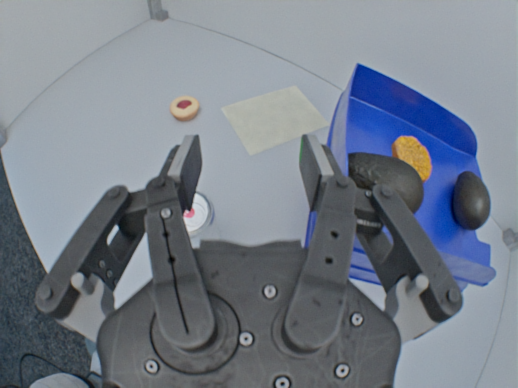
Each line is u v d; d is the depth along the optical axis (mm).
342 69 513
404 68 392
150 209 78
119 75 571
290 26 511
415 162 275
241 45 638
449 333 275
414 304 52
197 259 64
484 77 247
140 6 671
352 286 55
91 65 607
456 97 333
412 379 243
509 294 267
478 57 234
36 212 376
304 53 552
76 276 56
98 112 503
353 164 236
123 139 464
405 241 62
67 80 578
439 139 317
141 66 587
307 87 555
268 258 64
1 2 238
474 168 285
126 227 89
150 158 444
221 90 536
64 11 446
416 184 194
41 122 495
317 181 95
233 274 60
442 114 277
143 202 88
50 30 450
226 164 442
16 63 411
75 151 449
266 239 379
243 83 550
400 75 411
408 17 300
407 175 198
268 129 482
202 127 481
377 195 79
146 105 511
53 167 428
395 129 319
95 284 62
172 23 720
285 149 462
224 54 611
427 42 308
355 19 388
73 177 419
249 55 611
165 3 690
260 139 469
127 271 343
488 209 186
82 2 476
